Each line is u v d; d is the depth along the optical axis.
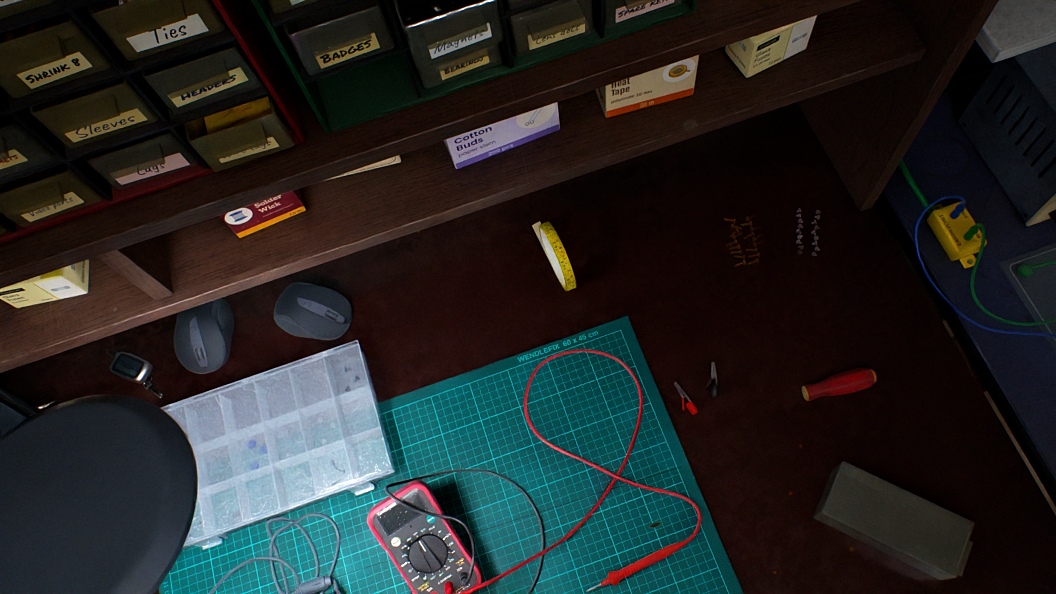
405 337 1.028
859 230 1.031
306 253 0.764
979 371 0.973
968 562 0.873
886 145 0.924
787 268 1.020
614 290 1.029
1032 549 0.872
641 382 0.977
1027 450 0.931
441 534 0.874
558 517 0.925
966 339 0.977
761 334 0.990
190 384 1.029
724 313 1.004
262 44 0.565
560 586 0.896
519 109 0.615
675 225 1.056
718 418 0.955
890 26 0.806
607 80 0.619
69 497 0.491
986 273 0.995
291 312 1.011
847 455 0.926
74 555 0.472
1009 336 0.963
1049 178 0.943
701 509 0.915
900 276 1.003
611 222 1.066
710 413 0.958
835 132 1.032
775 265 1.023
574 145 0.784
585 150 0.781
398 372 1.011
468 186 0.777
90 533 0.478
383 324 1.038
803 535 0.898
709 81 0.799
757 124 1.104
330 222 0.775
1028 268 0.982
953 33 0.747
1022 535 0.879
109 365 1.049
